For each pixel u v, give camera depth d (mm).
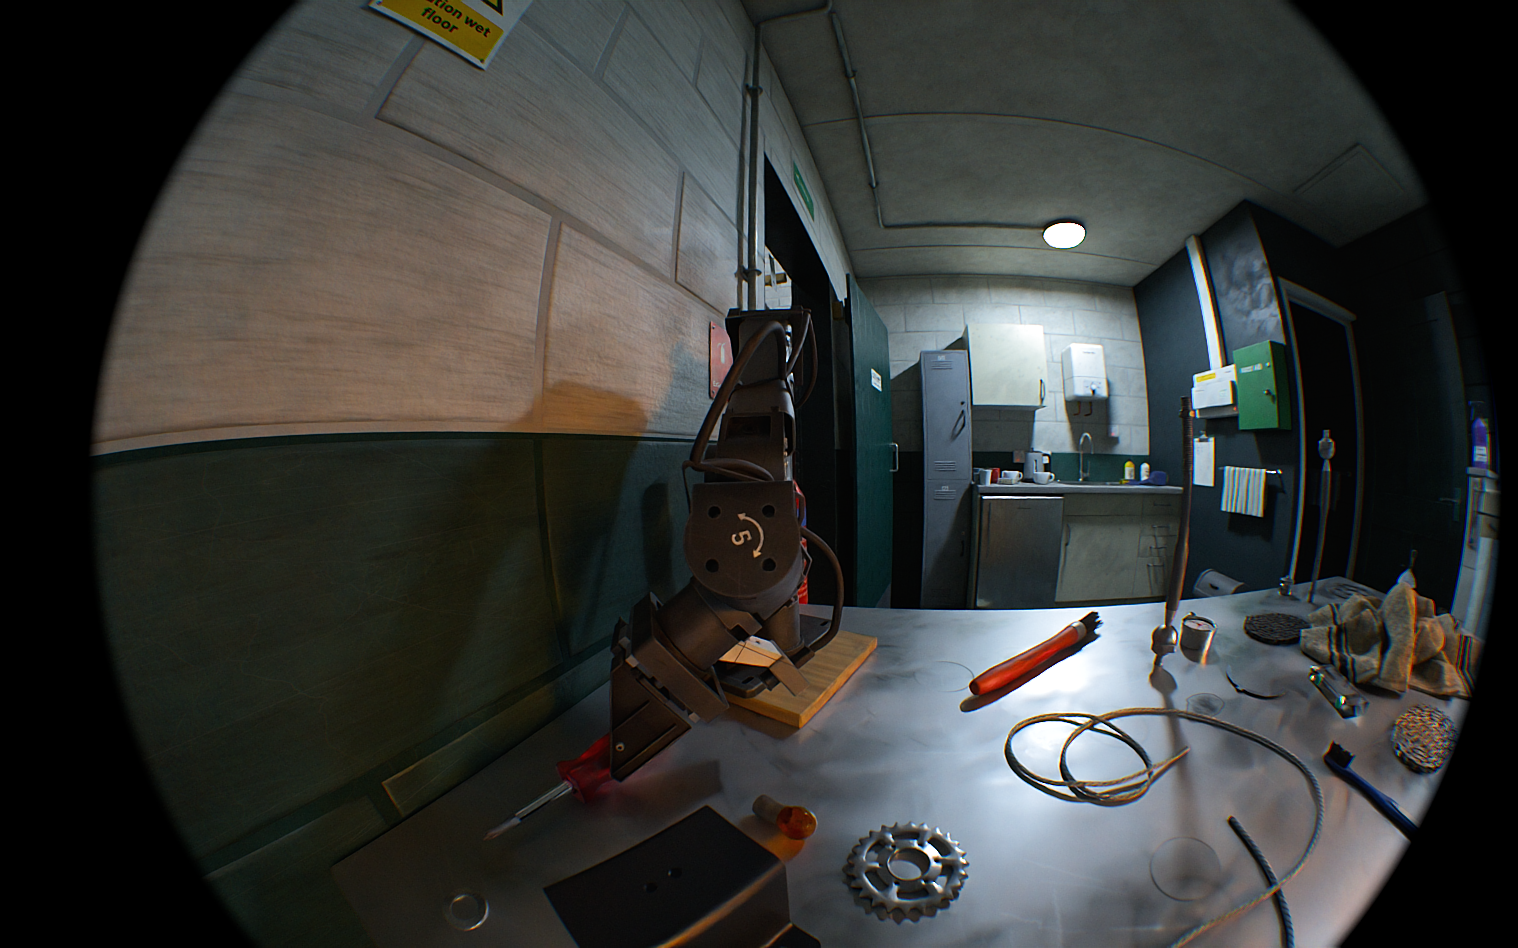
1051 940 85
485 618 247
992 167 1316
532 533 302
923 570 2613
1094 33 393
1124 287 2194
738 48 587
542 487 316
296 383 99
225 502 56
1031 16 436
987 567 2287
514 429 283
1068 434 2501
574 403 349
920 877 149
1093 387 2180
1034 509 2172
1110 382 2351
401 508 182
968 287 2580
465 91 133
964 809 201
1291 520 882
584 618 361
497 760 223
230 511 60
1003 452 2660
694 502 207
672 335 512
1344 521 805
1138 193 1133
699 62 452
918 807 210
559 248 298
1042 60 610
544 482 318
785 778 250
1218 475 1486
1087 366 2191
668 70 379
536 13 137
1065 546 2167
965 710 317
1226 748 153
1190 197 959
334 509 132
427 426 202
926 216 1853
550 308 303
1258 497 1097
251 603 68
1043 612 513
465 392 230
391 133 97
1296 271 668
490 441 258
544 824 175
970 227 1869
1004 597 2271
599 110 288
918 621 534
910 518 2899
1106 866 117
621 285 397
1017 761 231
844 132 1214
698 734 302
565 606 337
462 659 220
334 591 128
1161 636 301
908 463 2861
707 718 230
